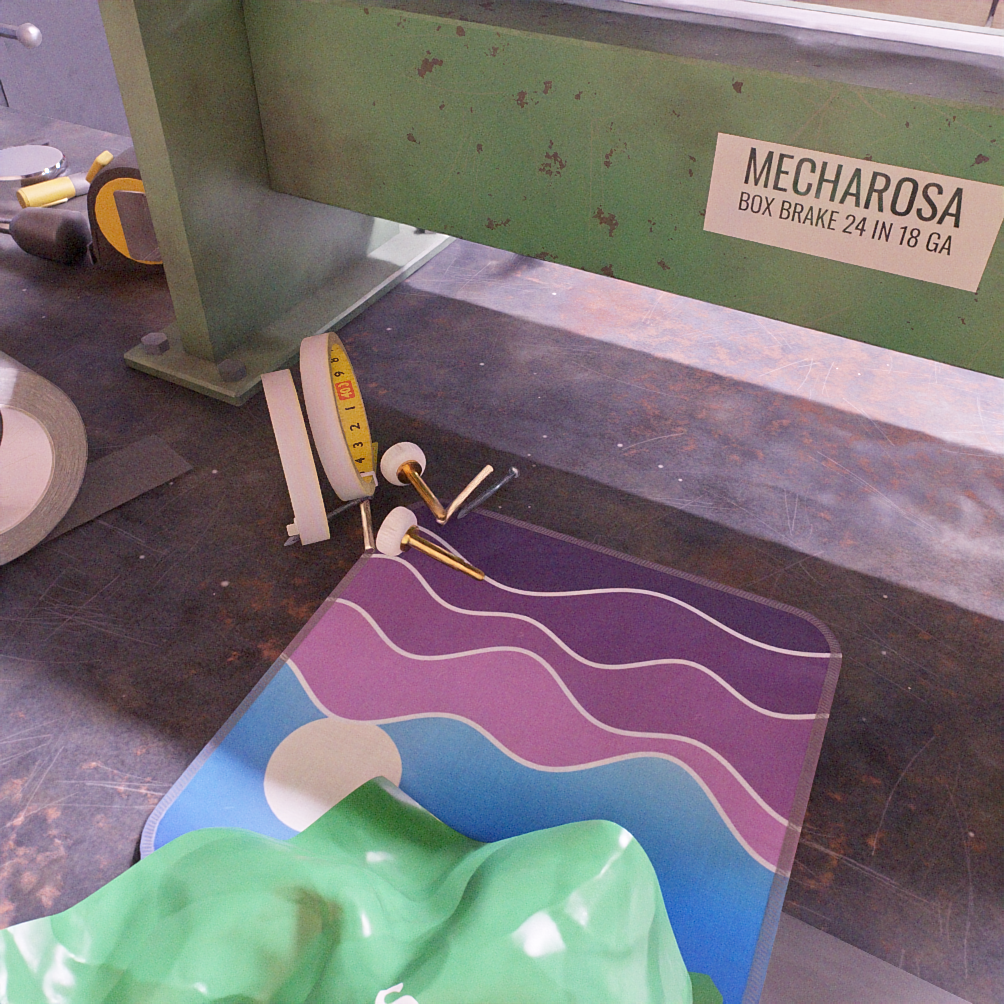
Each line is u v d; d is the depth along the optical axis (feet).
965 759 1.230
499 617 1.392
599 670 1.319
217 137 1.673
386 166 1.669
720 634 1.370
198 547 1.517
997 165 1.205
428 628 1.375
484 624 1.381
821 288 1.413
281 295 1.972
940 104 1.198
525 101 1.469
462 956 0.810
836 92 1.247
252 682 1.316
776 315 1.473
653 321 2.052
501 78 1.466
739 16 1.473
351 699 1.279
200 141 1.641
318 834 1.126
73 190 2.472
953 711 1.287
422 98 1.554
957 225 1.269
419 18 1.476
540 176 1.532
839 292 1.403
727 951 1.031
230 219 1.768
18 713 1.275
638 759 1.212
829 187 1.321
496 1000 0.783
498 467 1.674
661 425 1.770
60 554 1.503
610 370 1.908
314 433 1.388
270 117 1.731
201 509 1.585
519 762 1.207
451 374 1.893
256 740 1.230
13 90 6.933
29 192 2.403
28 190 2.404
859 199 1.311
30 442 1.468
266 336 1.934
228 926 0.883
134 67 1.511
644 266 1.536
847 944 1.046
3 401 1.363
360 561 1.477
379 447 1.714
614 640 1.360
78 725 1.261
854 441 1.737
